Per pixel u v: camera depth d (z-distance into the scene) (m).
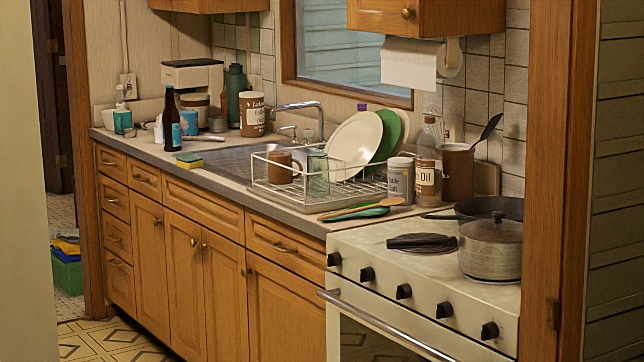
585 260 1.965
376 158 3.145
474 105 3.097
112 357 4.149
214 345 3.583
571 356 1.981
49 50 6.683
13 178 1.249
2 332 1.271
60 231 4.978
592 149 1.913
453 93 3.175
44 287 1.306
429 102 3.289
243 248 3.261
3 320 1.270
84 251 4.523
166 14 4.474
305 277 2.933
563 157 1.877
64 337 4.371
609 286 2.016
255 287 3.228
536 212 1.961
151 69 4.486
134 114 4.454
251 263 3.225
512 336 2.094
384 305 2.484
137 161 3.972
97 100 4.377
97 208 4.475
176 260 3.776
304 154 3.748
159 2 4.265
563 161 1.879
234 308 3.391
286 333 3.089
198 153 3.771
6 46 1.214
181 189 3.648
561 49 1.842
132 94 4.416
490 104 3.032
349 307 2.518
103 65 4.360
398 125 3.164
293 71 4.122
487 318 2.156
